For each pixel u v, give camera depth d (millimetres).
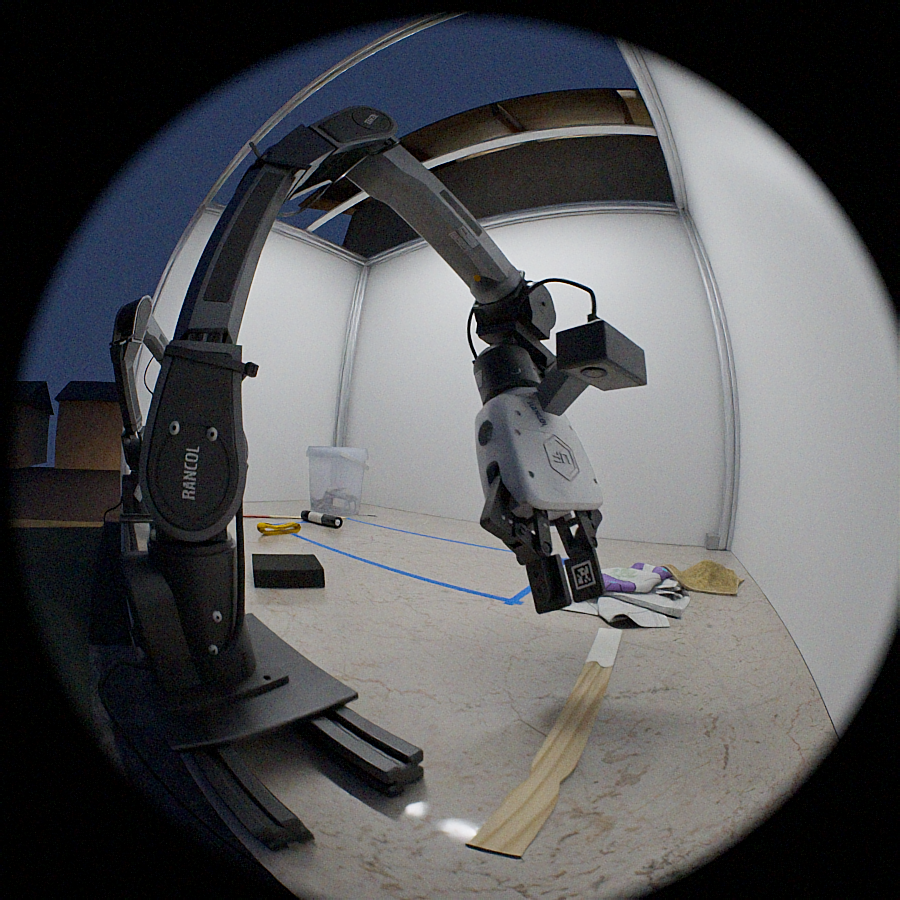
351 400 1395
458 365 1132
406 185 212
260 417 1089
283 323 1109
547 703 214
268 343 1070
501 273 301
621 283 847
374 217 1646
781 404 340
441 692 229
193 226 583
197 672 115
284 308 1097
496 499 254
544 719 193
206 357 114
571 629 350
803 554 229
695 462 762
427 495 1187
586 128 454
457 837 79
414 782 122
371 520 987
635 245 807
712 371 724
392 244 1531
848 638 69
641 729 159
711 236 516
